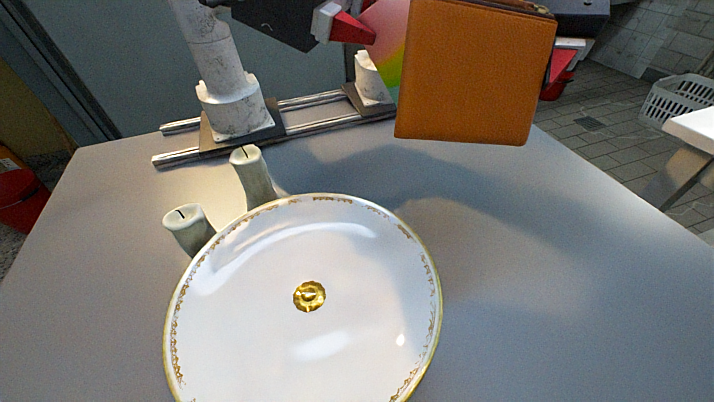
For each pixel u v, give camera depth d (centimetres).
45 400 32.1
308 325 27.3
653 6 226.3
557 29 26.2
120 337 36.4
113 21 97.8
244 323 27.7
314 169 57.1
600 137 194.2
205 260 30.7
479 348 33.6
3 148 180.0
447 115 25.0
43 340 36.7
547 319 35.4
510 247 42.7
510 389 30.7
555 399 29.9
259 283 30.5
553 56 25.9
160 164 59.3
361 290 29.4
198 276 29.6
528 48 24.7
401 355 24.2
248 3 25.7
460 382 31.4
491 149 58.7
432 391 30.9
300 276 30.9
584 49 25.6
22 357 35.4
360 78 68.1
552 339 33.8
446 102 24.6
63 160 204.6
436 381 31.5
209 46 50.9
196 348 25.3
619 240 42.6
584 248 42.0
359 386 23.1
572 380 31.0
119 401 31.7
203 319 27.3
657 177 62.4
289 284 30.3
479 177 53.3
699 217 145.5
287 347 26.1
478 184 52.0
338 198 35.6
